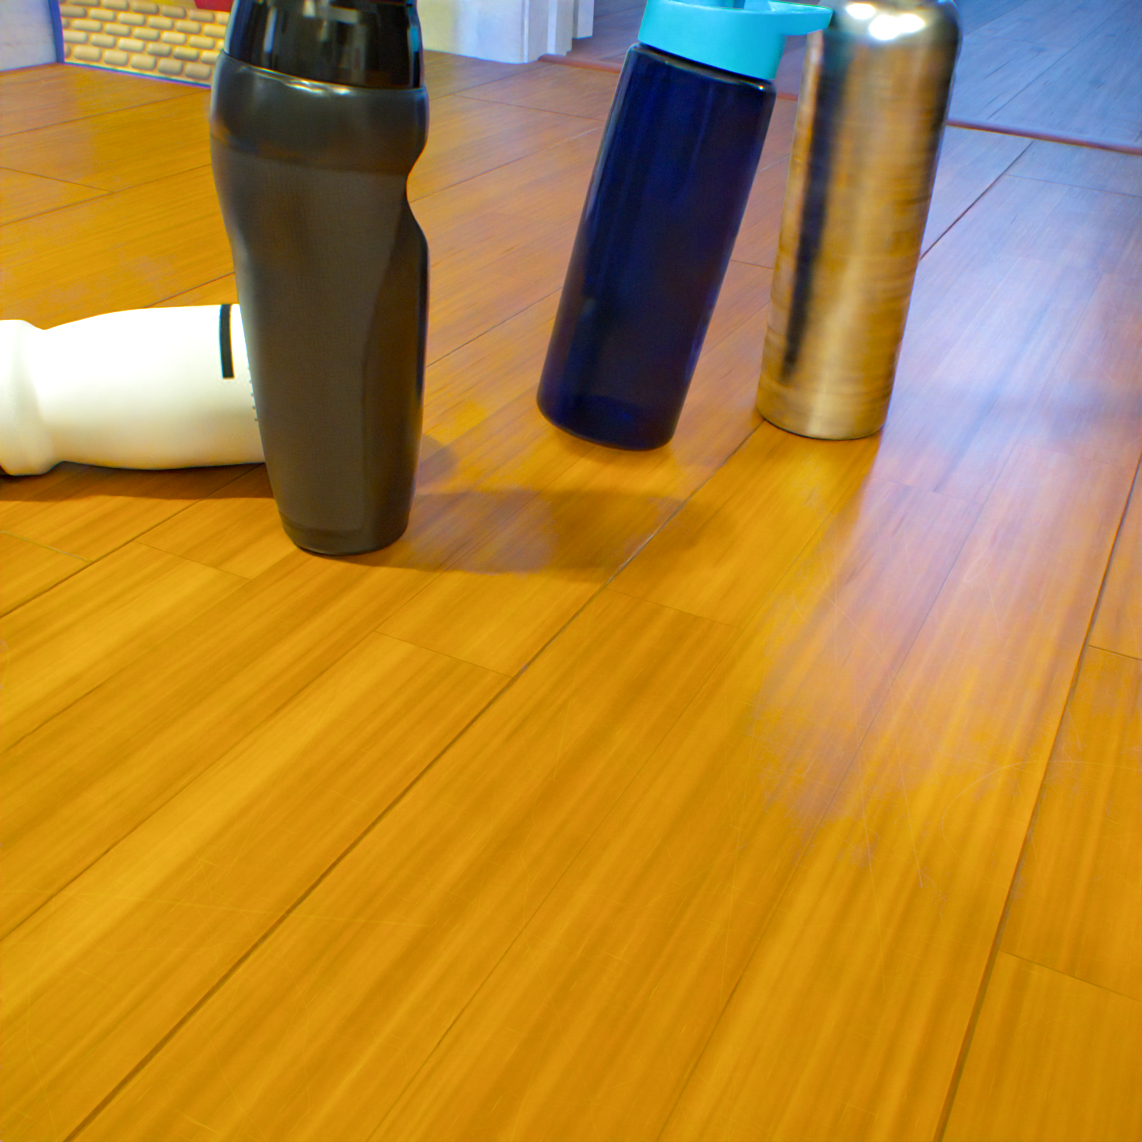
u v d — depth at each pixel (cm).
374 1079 33.9
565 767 45.2
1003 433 71.9
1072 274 97.8
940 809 44.5
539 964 37.6
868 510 63.0
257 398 52.6
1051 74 173.4
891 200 62.3
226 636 50.6
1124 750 48.0
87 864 39.8
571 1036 35.5
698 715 48.2
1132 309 91.7
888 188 61.9
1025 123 144.7
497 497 61.7
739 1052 35.4
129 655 49.1
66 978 36.1
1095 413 75.1
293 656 49.7
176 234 92.4
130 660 48.8
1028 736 48.4
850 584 57.0
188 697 47.2
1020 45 193.5
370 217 47.3
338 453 52.3
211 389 57.2
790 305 66.6
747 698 49.3
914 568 58.5
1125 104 158.3
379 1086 33.8
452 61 154.3
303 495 53.8
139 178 103.8
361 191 46.5
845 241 63.4
